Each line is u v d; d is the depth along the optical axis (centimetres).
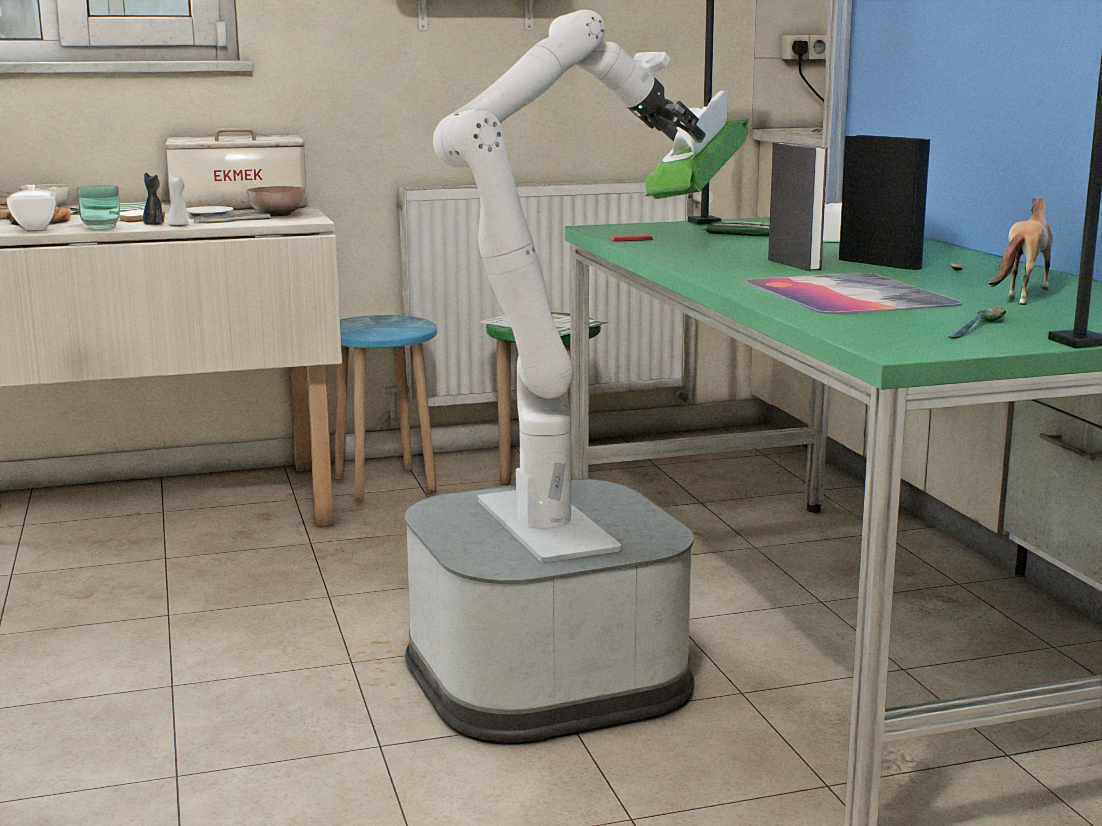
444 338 371.6
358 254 371.6
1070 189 241.7
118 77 342.8
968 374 180.7
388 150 366.7
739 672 255.6
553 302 378.5
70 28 339.5
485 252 228.9
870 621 187.5
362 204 368.4
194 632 273.5
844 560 310.1
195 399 368.9
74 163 345.0
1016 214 257.4
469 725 230.9
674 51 382.6
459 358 374.8
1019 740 230.6
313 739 231.6
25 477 360.1
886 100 299.2
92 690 249.3
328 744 230.0
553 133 378.6
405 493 356.8
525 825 206.1
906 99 291.3
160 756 226.3
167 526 333.1
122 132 346.3
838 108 316.7
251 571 304.8
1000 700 198.5
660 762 223.9
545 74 232.1
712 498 352.2
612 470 375.3
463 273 368.5
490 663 226.8
